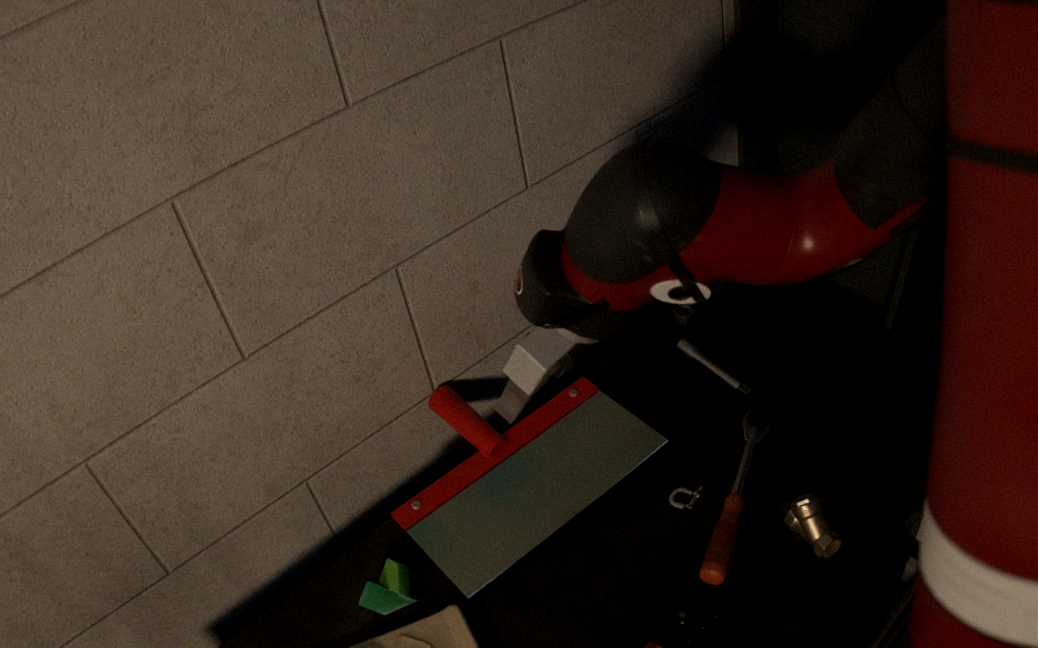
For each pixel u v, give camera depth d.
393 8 0.792
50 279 0.672
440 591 0.858
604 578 0.839
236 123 0.735
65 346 0.707
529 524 0.896
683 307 1.129
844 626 0.838
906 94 0.438
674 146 0.556
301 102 0.771
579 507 0.903
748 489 0.894
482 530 0.899
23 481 0.725
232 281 0.803
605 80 1.031
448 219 0.959
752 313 1.462
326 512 1.024
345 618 0.848
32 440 0.717
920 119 0.432
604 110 1.053
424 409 1.065
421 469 1.110
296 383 0.910
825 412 0.959
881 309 1.292
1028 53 0.208
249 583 0.984
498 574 0.853
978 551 0.265
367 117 0.828
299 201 0.817
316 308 0.887
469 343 1.069
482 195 0.978
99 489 0.789
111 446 0.781
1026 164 0.217
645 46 1.053
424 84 0.857
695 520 0.875
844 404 0.963
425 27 0.826
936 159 0.435
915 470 0.866
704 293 0.596
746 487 0.880
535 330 0.688
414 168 0.896
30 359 0.687
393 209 0.901
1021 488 0.244
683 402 1.014
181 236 0.746
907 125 0.439
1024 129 0.216
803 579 0.793
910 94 0.434
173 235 0.739
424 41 0.833
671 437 0.973
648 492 0.917
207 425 0.852
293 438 0.940
